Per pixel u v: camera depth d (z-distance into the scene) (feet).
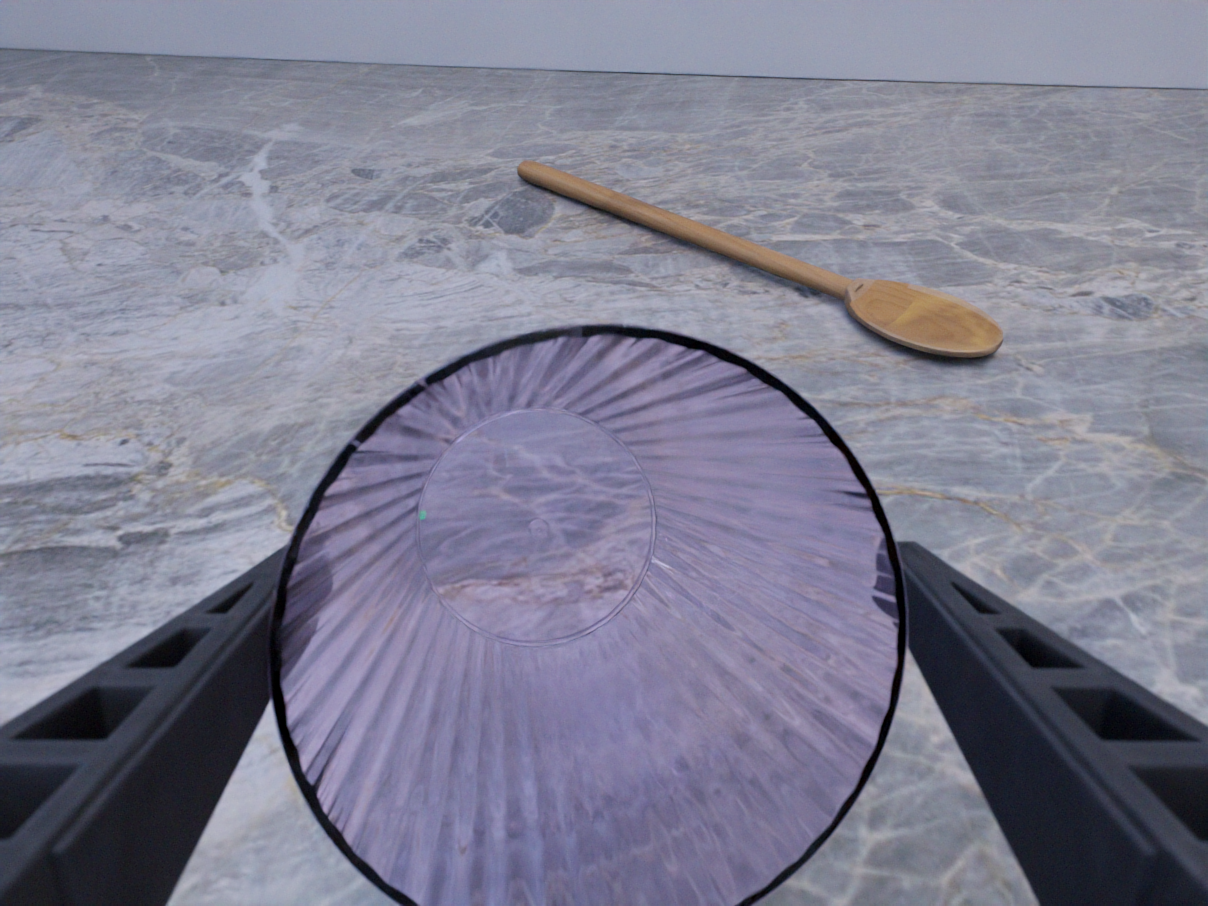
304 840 0.889
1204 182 1.813
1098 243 1.657
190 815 0.313
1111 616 1.059
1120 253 1.630
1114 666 1.011
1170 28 2.064
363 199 1.848
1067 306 1.515
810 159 1.932
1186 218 1.713
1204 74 2.115
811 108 2.122
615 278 1.612
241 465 1.280
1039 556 1.127
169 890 0.299
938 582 0.405
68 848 0.243
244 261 1.682
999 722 0.324
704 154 1.962
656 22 2.216
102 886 0.259
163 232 1.766
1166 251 1.631
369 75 2.334
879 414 1.328
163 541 1.179
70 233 1.771
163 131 2.109
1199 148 1.920
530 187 1.870
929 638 0.393
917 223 1.726
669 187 1.856
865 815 0.894
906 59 2.187
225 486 1.250
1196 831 0.280
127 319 1.552
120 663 0.333
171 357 1.470
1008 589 1.091
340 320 1.536
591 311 1.538
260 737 0.971
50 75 2.375
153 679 0.323
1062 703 0.304
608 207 1.750
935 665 0.386
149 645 0.347
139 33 2.434
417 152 2.001
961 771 0.925
